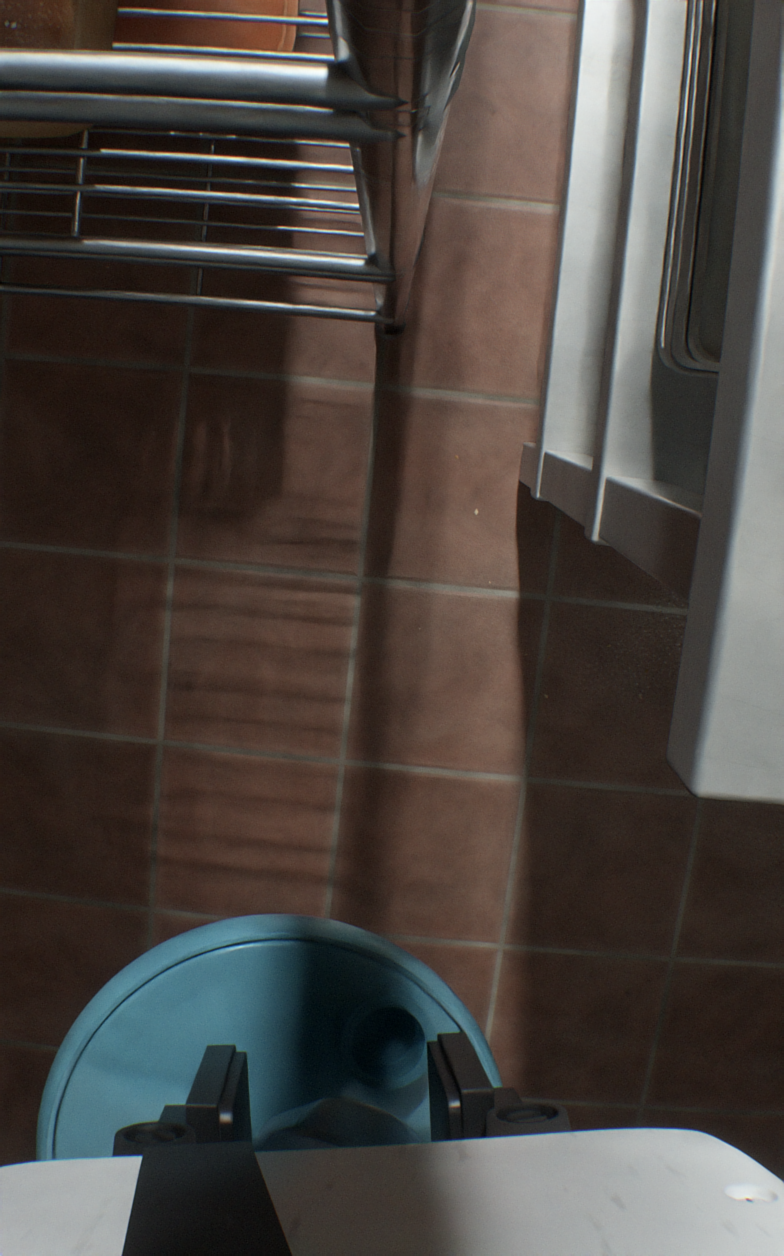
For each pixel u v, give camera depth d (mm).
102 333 1222
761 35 354
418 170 292
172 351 1223
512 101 1163
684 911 1312
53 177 1194
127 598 1272
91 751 1304
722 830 1293
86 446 1244
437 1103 194
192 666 1282
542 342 1206
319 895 1324
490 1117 168
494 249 1191
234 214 1195
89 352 1226
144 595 1270
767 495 357
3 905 1343
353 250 1197
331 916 1328
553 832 1300
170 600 1270
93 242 546
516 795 1294
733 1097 1353
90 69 210
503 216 1185
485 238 1190
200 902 1331
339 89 209
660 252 708
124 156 539
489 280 1197
